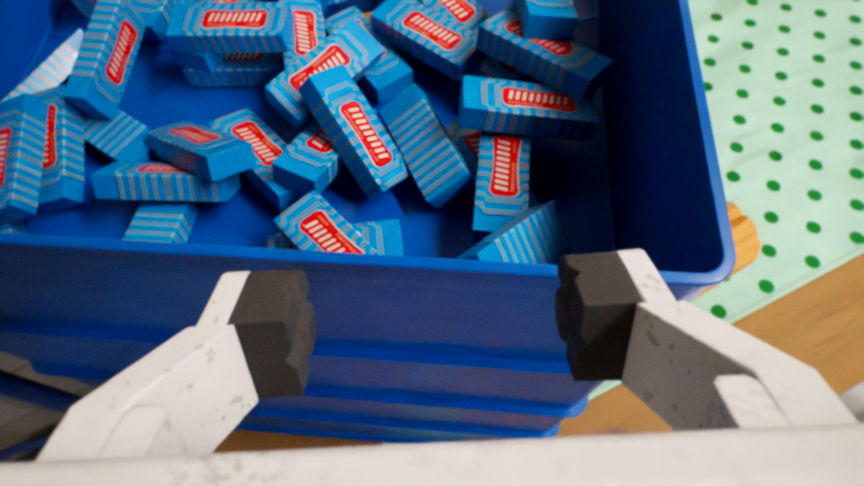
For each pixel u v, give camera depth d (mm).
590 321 89
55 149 273
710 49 709
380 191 257
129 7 291
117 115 293
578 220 264
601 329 90
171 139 264
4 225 262
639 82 236
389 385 307
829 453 53
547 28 256
